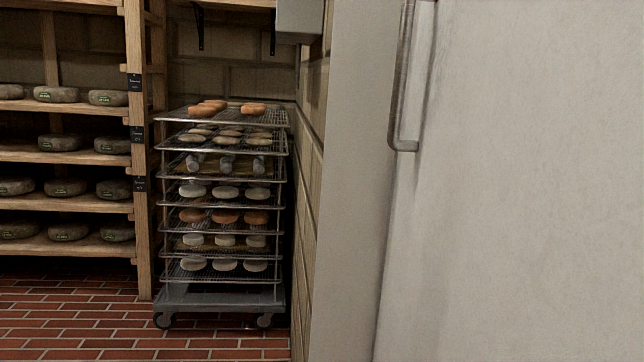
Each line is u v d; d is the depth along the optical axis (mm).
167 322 1722
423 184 678
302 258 1258
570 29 348
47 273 2121
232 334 1744
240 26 2042
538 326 374
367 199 863
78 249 1872
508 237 428
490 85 477
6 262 2200
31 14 1933
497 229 449
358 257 897
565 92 351
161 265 2269
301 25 917
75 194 1918
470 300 503
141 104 1710
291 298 1784
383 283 892
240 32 2050
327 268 897
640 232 274
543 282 370
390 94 809
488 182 472
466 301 513
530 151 397
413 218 719
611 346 293
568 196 343
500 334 435
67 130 2090
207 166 1705
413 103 745
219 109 1764
